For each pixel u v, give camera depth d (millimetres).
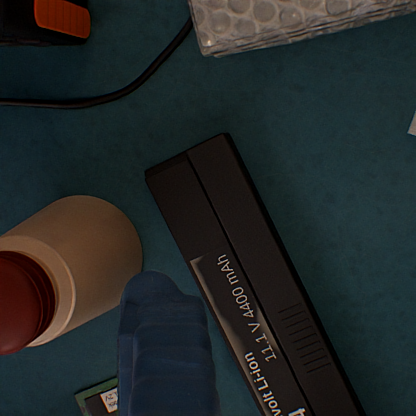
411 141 360
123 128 381
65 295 307
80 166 387
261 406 369
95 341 397
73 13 344
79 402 400
